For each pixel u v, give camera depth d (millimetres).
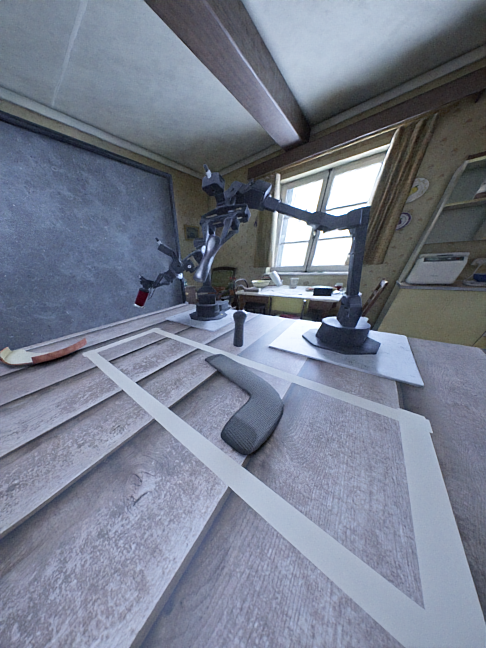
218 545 187
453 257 1367
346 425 308
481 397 347
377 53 1136
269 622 146
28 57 1040
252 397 363
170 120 1562
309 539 187
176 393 410
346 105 1522
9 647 143
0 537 203
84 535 200
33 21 892
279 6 894
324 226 473
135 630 146
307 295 1804
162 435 312
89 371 520
